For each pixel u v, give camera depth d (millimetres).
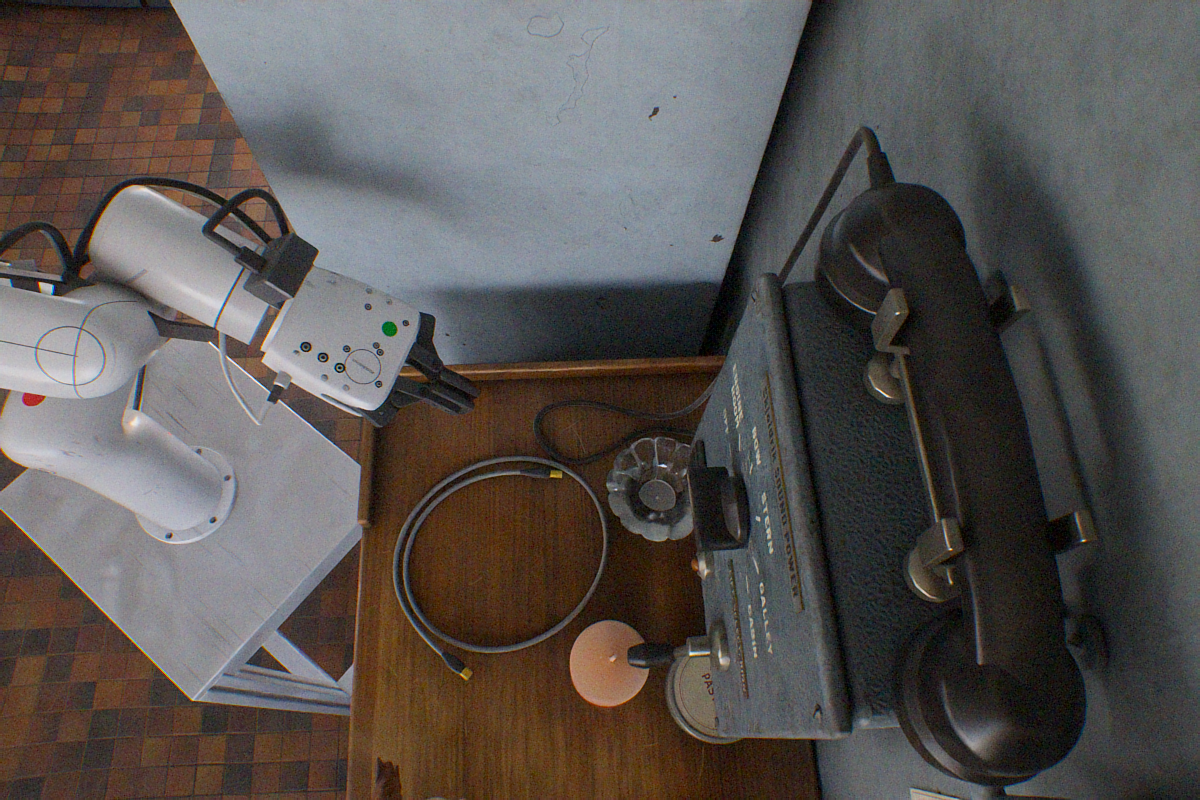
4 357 519
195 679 896
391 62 613
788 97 747
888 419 384
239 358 1841
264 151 694
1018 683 273
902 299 315
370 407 642
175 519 918
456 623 762
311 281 629
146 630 914
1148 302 294
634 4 578
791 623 376
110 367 543
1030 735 268
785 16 595
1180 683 283
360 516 775
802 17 597
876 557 357
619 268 905
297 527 971
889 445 379
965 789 449
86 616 1596
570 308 983
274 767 1505
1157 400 291
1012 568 279
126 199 561
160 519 907
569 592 779
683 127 700
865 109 563
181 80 2166
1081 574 340
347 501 987
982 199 411
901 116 504
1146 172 291
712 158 740
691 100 670
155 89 2149
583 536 801
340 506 984
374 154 708
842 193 615
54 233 544
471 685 741
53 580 1621
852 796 641
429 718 728
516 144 707
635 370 862
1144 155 292
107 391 556
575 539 800
